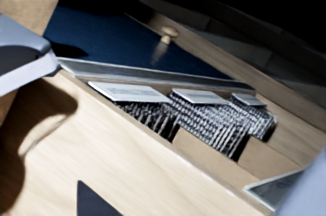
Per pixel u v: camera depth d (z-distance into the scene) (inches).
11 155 22.18
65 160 21.05
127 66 26.90
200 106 29.77
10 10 18.57
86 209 7.52
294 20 140.19
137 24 42.79
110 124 20.20
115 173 20.10
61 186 21.12
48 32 26.47
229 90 35.61
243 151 33.13
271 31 90.23
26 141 21.86
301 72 86.99
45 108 21.47
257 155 32.75
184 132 27.19
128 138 19.88
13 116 22.15
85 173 20.66
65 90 21.07
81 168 20.74
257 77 53.26
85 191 8.29
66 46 25.64
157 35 42.51
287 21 136.61
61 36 27.00
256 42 91.31
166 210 19.21
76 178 20.83
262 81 53.05
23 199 21.91
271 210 18.47
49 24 28.15
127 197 19.88
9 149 22.23
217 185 18.40
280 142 39.32
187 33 56.45
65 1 36.74
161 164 19.30
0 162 22.43
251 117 35.41
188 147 27.09
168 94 29.04
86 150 20.64
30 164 21.77
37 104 21.64
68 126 21.00
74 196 20.86
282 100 52.20
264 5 120.36
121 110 20.68
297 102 51.60
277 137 39.41
